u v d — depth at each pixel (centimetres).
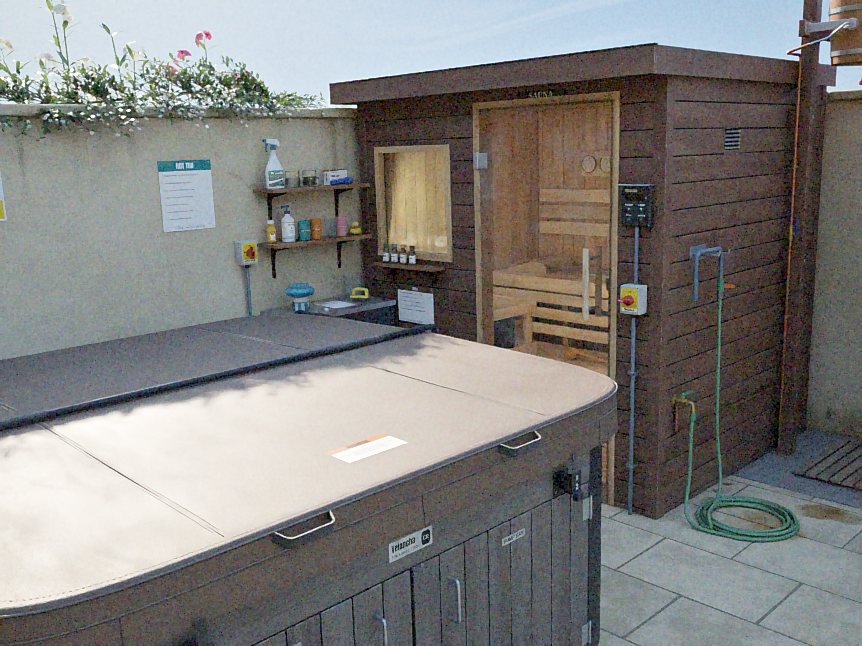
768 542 374.6
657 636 306.2
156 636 162.5
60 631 152.1
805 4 430.2
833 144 482.1
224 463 213.1
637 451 401.8
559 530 261.0
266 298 484.3
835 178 484.3
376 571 208.0
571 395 264.8
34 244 391.8
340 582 200.2
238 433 234.2
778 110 436.6
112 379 294.2
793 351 463.7
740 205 420.4
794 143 441.8
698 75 369.3
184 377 291.5
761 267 445.5
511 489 241.7
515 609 250.2
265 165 472.9
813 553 363.4
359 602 205.3
